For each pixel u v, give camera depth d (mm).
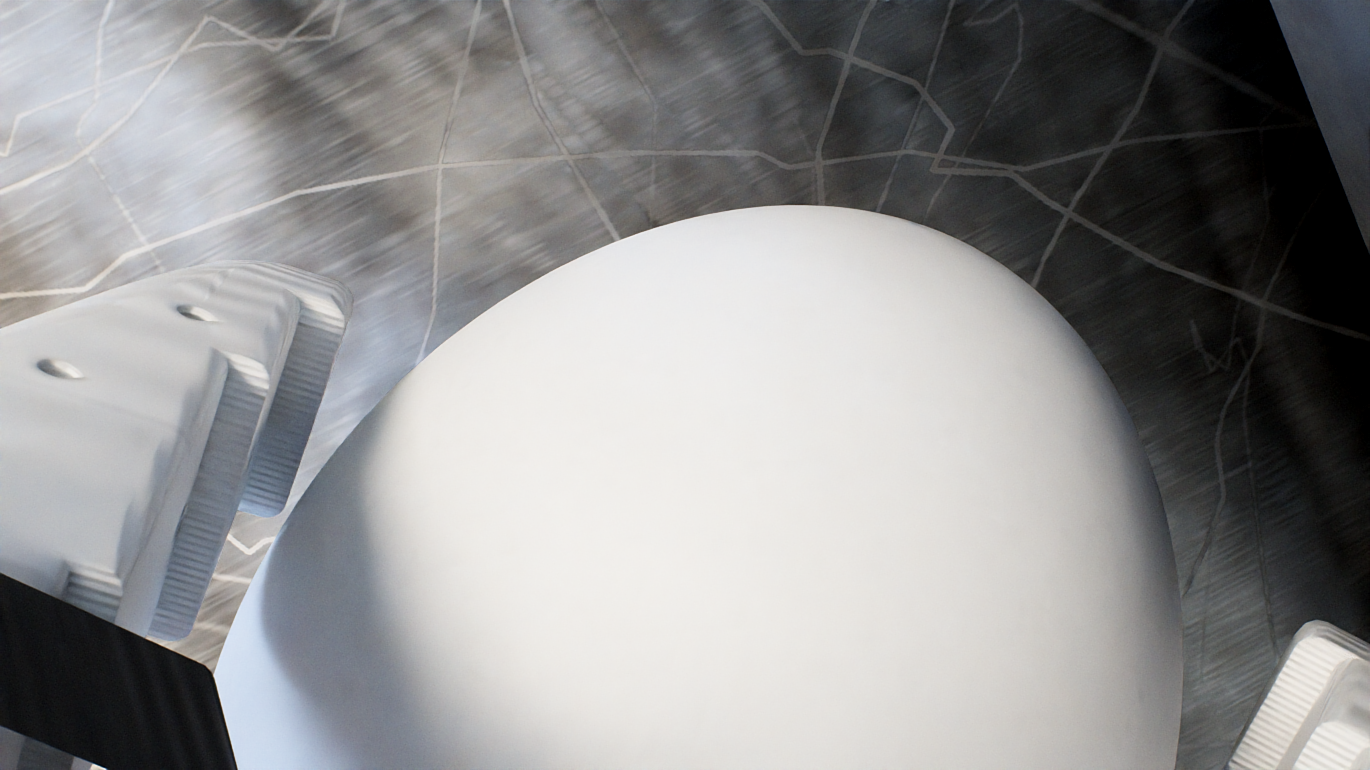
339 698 91
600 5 117
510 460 91
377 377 122
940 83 121
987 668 89
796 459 89
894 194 123
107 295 92
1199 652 136
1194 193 126
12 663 61
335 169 117
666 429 90
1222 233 127
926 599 88
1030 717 90
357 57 116
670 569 87
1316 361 131
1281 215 127
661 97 119
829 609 87
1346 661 105
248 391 91
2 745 68
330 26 115
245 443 92
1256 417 131
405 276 120
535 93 118
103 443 79
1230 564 135
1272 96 125
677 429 90
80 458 78
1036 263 126
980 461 91
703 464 89
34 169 115
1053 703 90
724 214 102
